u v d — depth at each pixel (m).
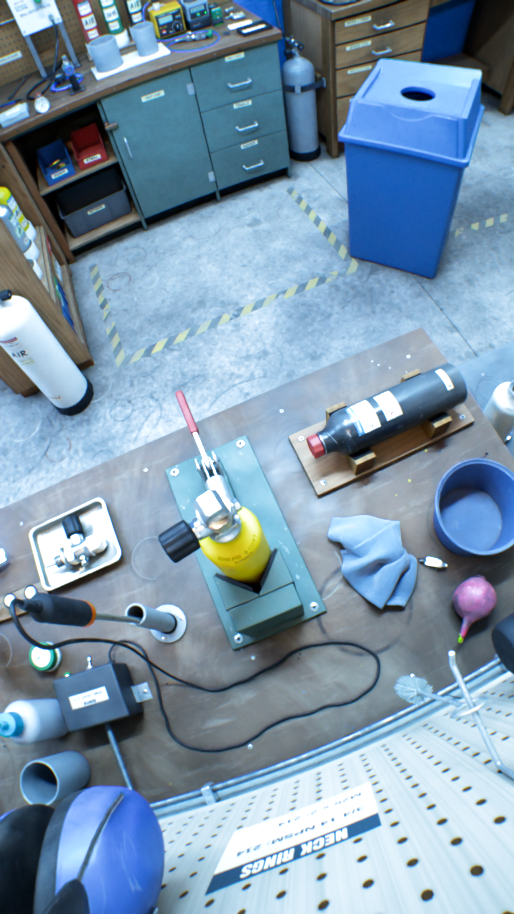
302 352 2.063
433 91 1.552
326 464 0.877
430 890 0.172
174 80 1.877
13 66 2.002
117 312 2.334
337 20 2.069
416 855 0.197
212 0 2.082
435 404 0.808
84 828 0.211
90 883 0.192
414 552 0.794
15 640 0.820
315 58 2.223
